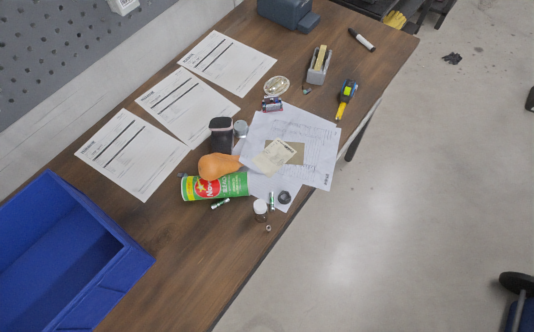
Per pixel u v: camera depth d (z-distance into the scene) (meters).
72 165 0.914
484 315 1.495
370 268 1.612
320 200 1.797
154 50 1.031
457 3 2.588
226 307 1.361
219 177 0.808
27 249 0.791
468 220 1.717
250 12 1.220
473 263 1.609
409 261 1.623
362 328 1.484
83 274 0.760
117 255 0.617
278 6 1.108
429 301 1.531
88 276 0.757
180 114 0.988
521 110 2.056
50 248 0.793
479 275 1.581
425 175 1.853
